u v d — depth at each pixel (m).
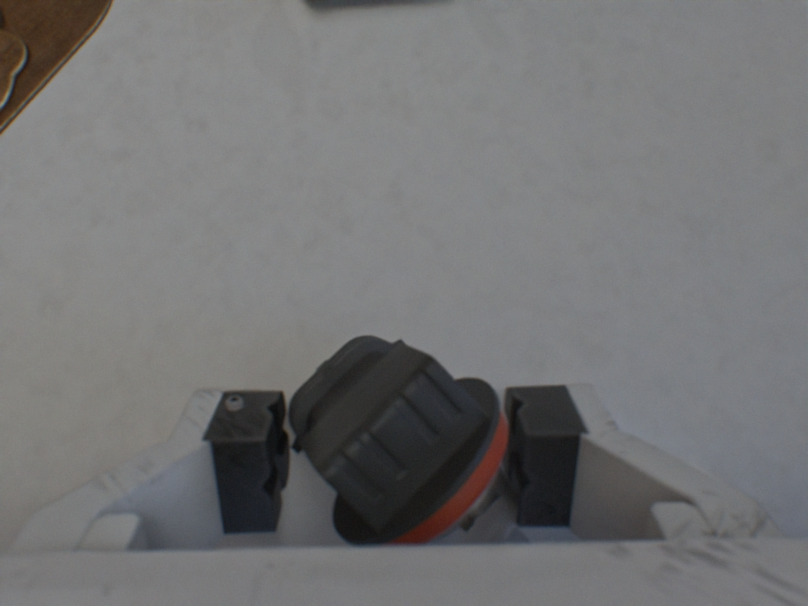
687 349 0.126
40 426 0.123
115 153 0.136
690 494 0.082
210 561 0.063
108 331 0.127
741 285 0.129
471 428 0.092
